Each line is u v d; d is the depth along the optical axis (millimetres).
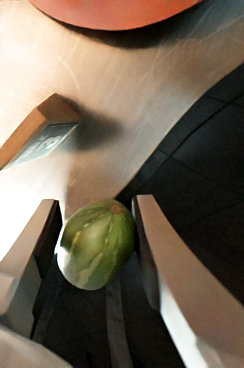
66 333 1403
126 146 163
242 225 723
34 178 225
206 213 764
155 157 838
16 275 51
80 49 167
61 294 1342
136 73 145
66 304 1336
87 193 193
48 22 177
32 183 228
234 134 672
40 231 68
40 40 186
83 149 187
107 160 175
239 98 649
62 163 202
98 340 1240
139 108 150
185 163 767
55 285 978
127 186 945
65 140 195
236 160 685
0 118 233
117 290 570
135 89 148
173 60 128
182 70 126
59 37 175
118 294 558
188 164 762
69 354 1435
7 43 207
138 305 1022
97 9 136
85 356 1342
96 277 58
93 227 57
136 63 143
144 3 118
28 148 144
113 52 152
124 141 163
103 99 166
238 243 742
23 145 135
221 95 667
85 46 164
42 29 182
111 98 162
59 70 183
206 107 693
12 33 201
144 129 151
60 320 1409
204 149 722
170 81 132
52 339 1515
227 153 692
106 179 179
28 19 187
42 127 127
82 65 170
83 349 1338
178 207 814
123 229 53
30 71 200
